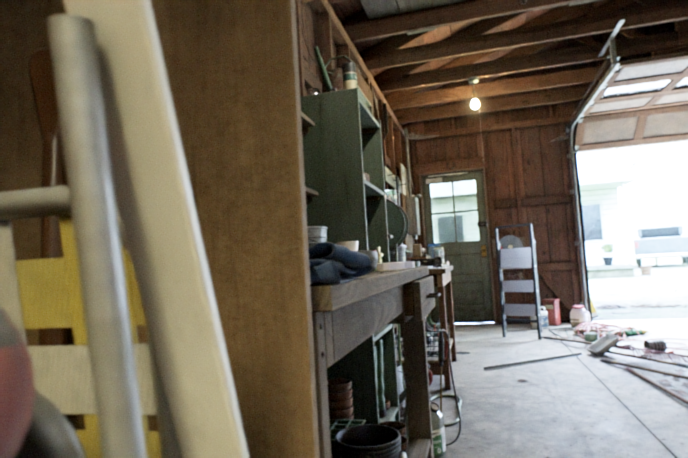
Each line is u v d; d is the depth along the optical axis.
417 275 1.625
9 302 0.388
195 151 0.616
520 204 6.327
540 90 6.412
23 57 0.699
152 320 0.320
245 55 0.604
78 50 0.250
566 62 4.513
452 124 6.609
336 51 3.700
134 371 0.271
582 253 6.011
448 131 6.620
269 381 0.575
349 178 2.161
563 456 2.137
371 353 2.098
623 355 3.913
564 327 5.697
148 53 0.269
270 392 0.574
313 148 2.213
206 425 0.336
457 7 3.592
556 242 6.274
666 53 4.828
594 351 4.100
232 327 0.591
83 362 0.377
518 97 5.777
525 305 5.168
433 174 6.692
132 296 0.364
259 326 0.582
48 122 0.640
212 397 0.328
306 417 0.561
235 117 0.603
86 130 0.252
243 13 0.607
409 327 1.962
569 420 2.587
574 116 6.204
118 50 0.271
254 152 0.594
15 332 0.222
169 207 0.293
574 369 3.691
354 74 2.305
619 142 5.960
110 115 0.284
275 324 0.576
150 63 0.270
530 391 3.172
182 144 0.622
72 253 0.371
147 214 0.298
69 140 0.251
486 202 6.442
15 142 0.696
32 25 0.697
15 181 0.692
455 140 6.679
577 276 6.191
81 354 0.376
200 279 0.304
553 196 6.267
